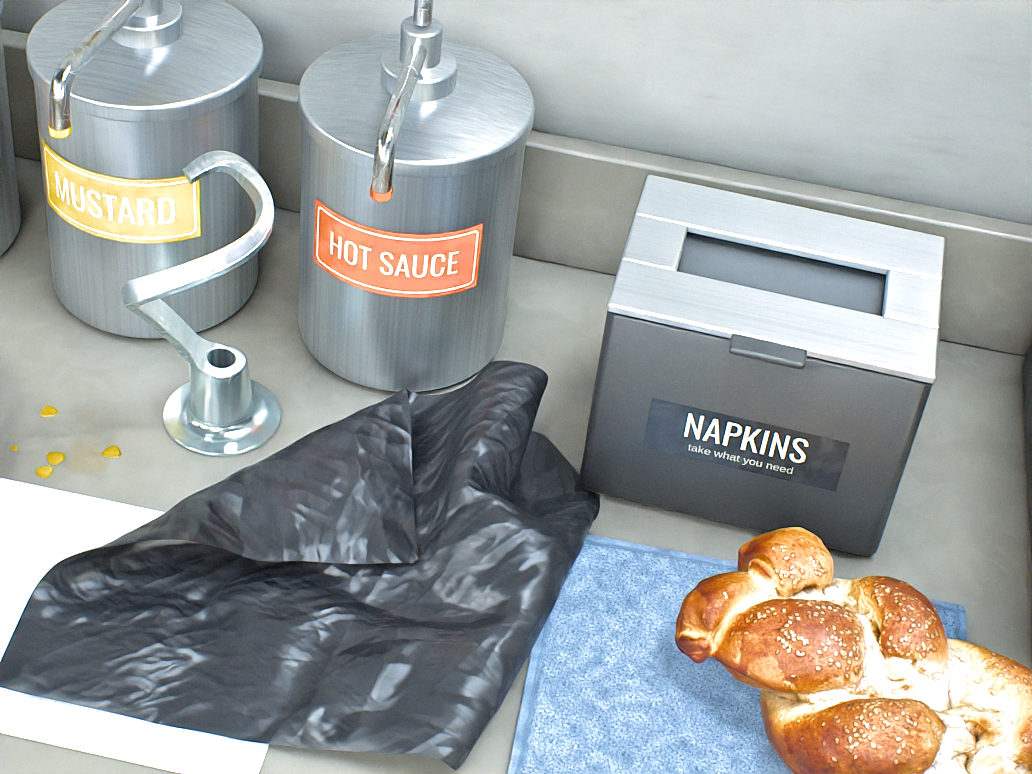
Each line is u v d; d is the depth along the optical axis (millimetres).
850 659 938
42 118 1113
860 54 1162
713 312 1015
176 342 1067
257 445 1118
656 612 1038
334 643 991
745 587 985
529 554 1015
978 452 1177
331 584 1033
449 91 1085
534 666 999
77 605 996
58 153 1113
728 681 1003
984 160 1191
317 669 976
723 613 974
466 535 1024
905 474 1154
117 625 987
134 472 1094
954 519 1126
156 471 1097
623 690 991
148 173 1099
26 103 1304
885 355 999
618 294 1020
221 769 931
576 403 1179
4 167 1209
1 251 1238
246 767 934
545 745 957
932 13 1133
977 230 1202
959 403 1214
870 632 960
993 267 1217
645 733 970
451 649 973
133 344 1186
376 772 939
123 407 1138
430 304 1121
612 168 1231
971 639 1049
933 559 1097
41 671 959
